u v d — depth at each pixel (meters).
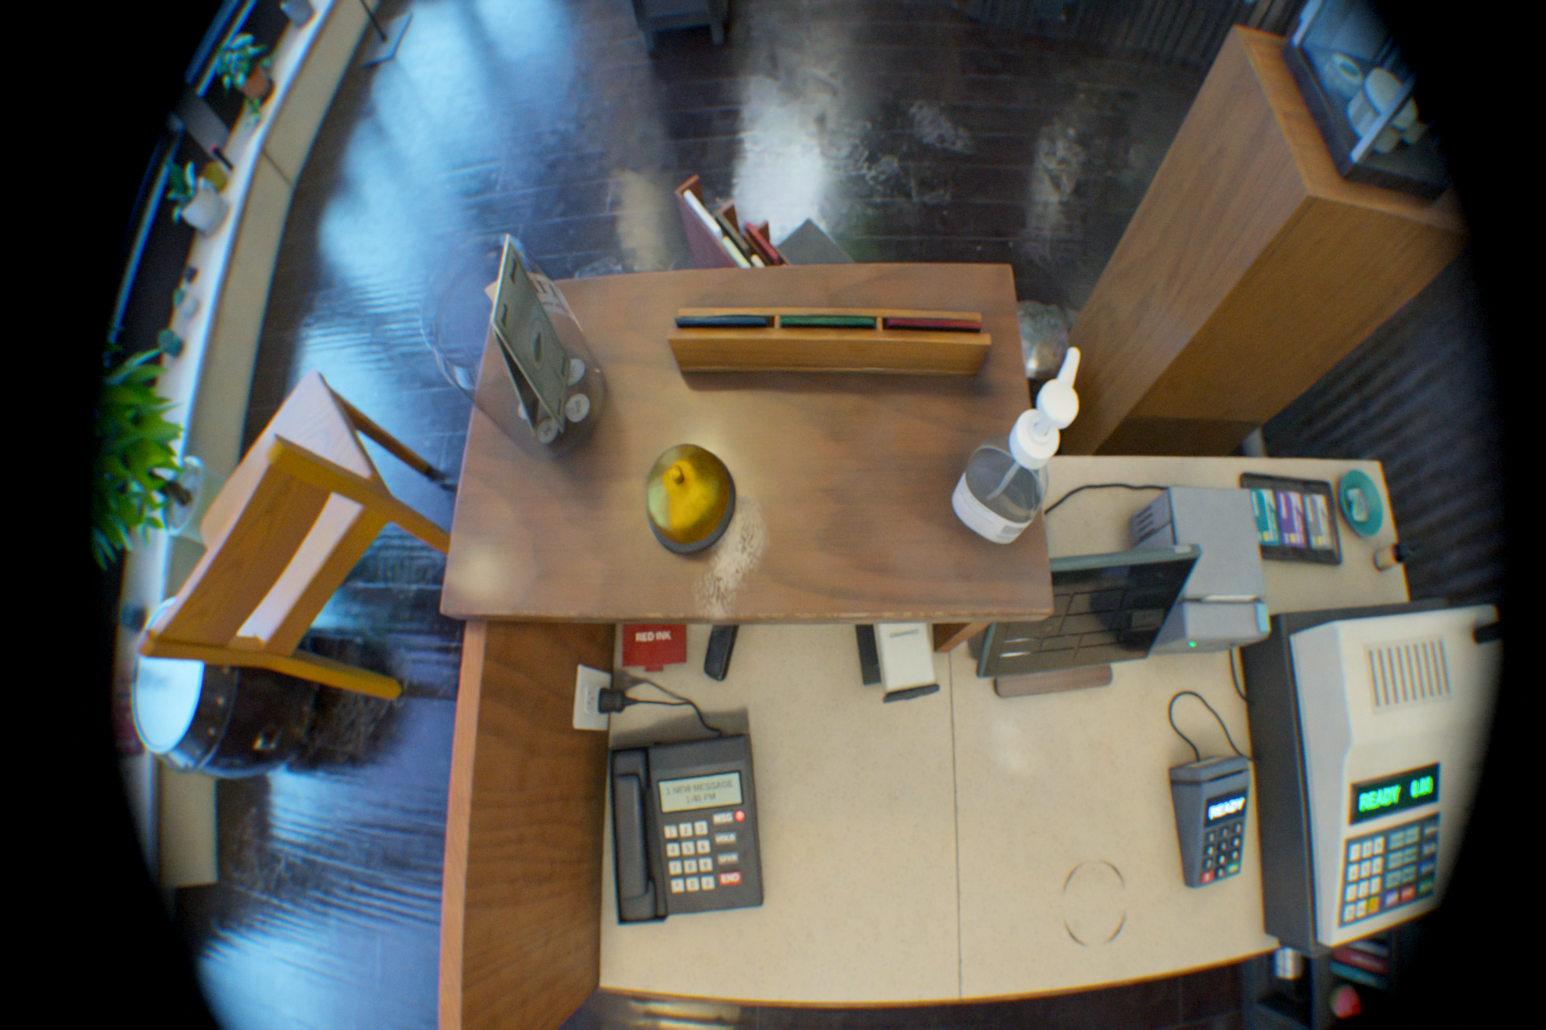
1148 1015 1.287
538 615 0.489
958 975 0.717
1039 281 1.894
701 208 0.852
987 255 1.930
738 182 2.065
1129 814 0.759
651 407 0.537
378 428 1.556
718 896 0.731
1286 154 0.730
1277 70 0.773
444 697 1.602
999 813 0.772
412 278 2.041
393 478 1.808
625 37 2.352
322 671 1.310
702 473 0.470
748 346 0.504
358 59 2.522
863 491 0.505
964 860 0.758
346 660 1.643
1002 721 0.806
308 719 1.507
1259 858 0.725
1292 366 1.086
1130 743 0.786
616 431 0.532
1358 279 0.828
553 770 0.644
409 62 2.454
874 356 0.509
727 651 0.844
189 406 1.631
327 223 2.178
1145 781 0.770
